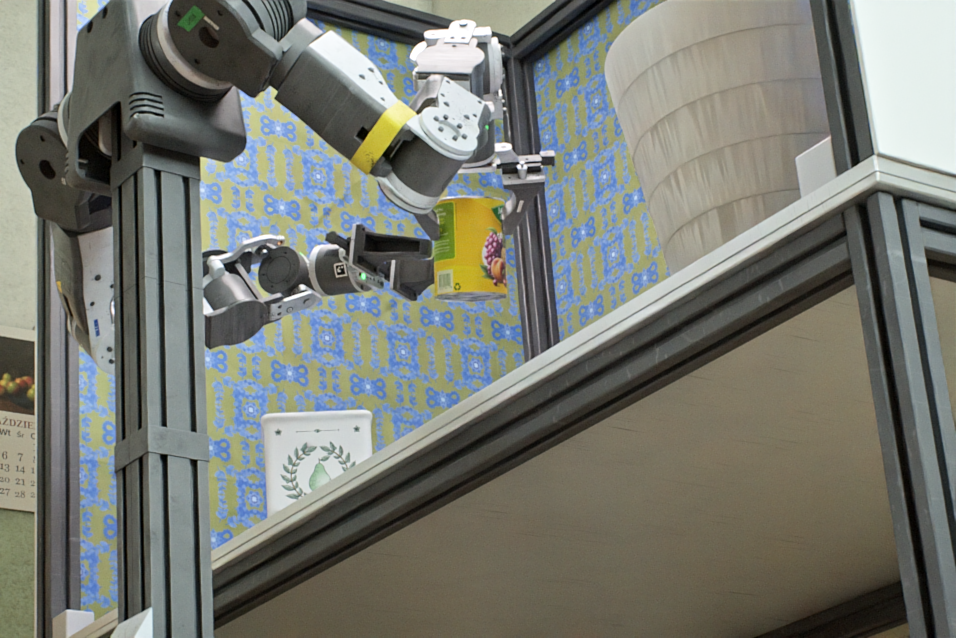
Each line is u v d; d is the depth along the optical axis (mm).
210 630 1913
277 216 3099
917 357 1539
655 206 1932
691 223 1878
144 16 2081
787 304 1680
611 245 3194
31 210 4312
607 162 3236
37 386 2782
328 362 3056
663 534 2312
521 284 3298
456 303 3227
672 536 2321
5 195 4291
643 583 2477
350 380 3066
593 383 1843
